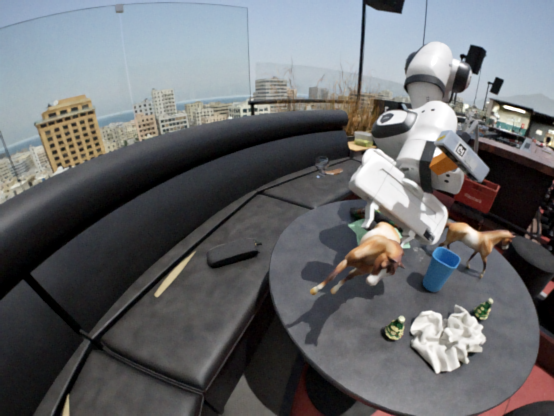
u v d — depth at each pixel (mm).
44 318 425
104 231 667
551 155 2211
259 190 1472
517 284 462
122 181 705
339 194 1429
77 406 366
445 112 339
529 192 1731
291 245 644
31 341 371
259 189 1477
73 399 379
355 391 310
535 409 233
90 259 603
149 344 561
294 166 1740
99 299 612
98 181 617
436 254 477
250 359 902
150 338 577
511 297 429
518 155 1581
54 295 470
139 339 570
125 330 588
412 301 460
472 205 1925
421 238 364
